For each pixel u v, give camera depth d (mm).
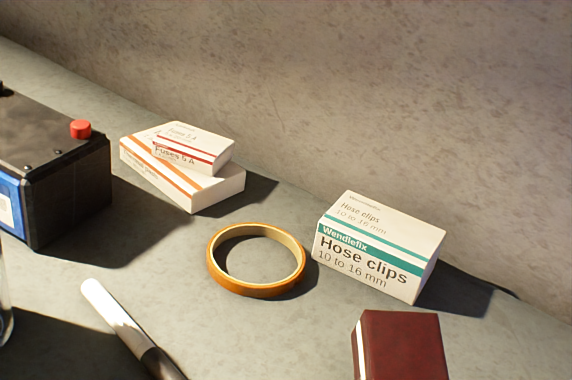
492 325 537
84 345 463
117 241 561
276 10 620
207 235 584
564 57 484
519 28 494
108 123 723
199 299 516
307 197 655
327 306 529
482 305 556
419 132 584
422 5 532
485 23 508
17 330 466
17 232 535
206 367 462
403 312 429
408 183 614
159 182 626
